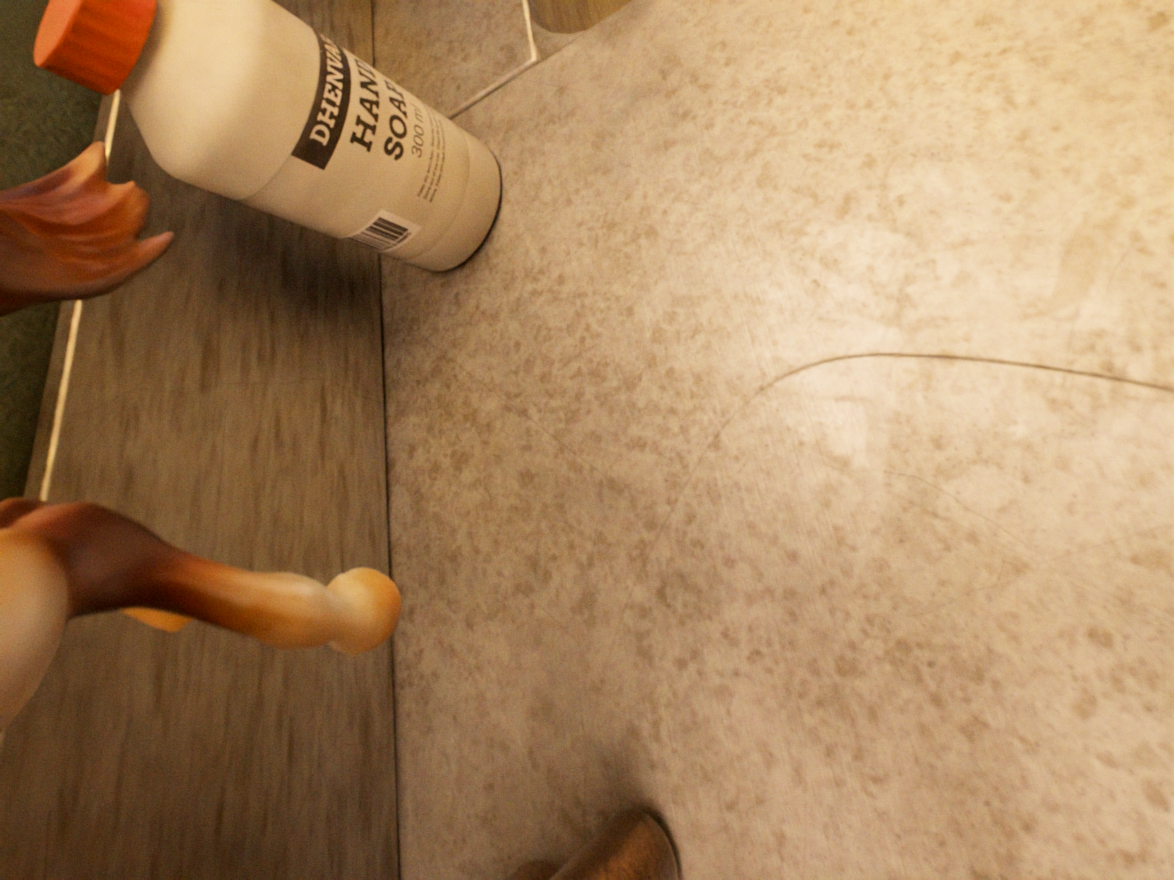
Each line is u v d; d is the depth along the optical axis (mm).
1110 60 143
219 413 200
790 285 173
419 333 259
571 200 229
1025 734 123
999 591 131
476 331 240
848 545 149
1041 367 136
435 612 217
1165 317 126
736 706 154
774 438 165
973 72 159
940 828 127
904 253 158
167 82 160
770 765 147
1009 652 127
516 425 217
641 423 189
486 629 203
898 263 158
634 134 219
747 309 178
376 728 208
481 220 242
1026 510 131
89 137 215
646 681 169
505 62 271
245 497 198
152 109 163
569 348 212
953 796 127
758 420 169
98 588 61
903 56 171
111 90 158
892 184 164
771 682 151
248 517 196
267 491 204
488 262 246
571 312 215
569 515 196
